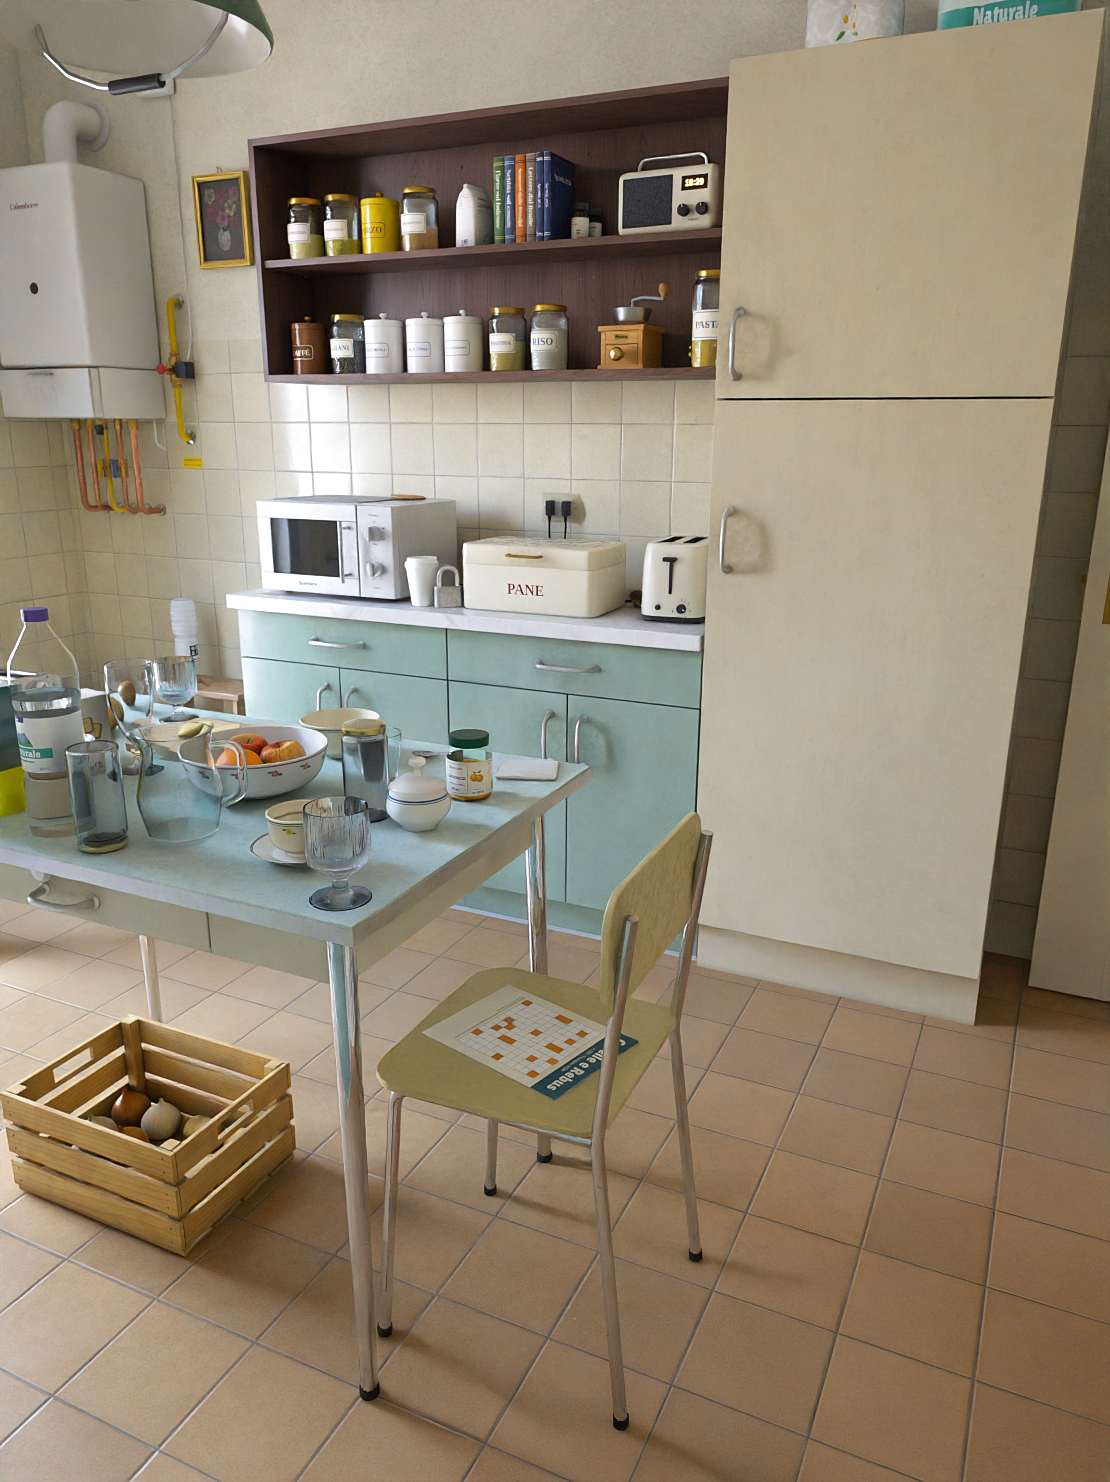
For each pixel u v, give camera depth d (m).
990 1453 1.476
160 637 3.874
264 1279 1.770
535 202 2.681
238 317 3.386
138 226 3.393
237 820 1.600
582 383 2.962
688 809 2.662
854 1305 1.724
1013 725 2.332
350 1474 1.441
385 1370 1.600
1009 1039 2.477
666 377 2.681
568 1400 1.553
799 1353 1.634
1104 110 2.316
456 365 2.879
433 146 2.905
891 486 2.239
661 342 2.750
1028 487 2.131
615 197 2.766
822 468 2.288
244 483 3.538
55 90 3.458
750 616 2.438
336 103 3.060
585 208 2.682
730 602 2.449
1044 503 2.319
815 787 2.478
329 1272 1.785
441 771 1.832
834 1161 2.062
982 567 2.205
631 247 2.632
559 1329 1.675
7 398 3.465
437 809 1.540
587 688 2.694
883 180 2.099
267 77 3.130
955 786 2.342
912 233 2.102
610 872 2.804
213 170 3.287
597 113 2.591
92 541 3.893
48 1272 1.782
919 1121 2.182
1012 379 2.094
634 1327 1.679
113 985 2.695
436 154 2.939
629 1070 1.544
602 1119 1.399
